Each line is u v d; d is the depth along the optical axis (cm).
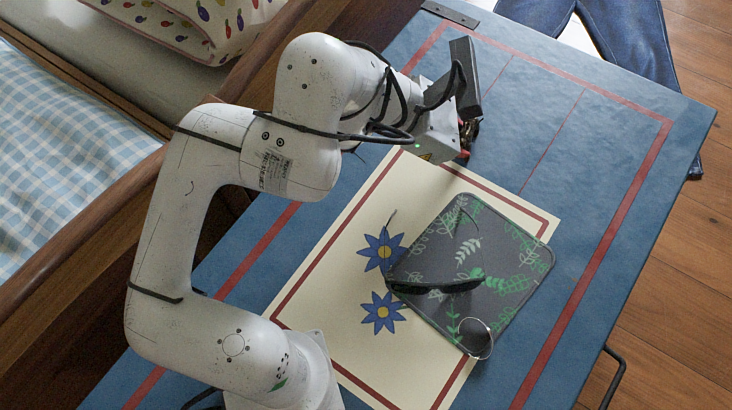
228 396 66.1
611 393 70.8
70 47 120.4
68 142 94.1
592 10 171.4
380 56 59.9
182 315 49.9
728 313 126.2
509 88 93.9
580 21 172.2
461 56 70.3
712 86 156.7
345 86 48.5
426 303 77.2
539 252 79.4
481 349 73.6
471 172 86.7
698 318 126.2
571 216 81.9
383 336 75.6
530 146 88.1
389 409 71.0
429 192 85.6
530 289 76.9
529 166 86.4
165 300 50.0
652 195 82.7
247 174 50.1
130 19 109.3
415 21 103.3
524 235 80.8
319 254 82.1
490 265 79.0
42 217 87.6
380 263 80.7
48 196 89.1
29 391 82.0
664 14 171.1
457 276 78.7
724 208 138.6
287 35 93.0
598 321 74.4
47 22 122.4
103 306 87.4
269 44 89.5
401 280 79.0
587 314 75.0
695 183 142.6
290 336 69.0
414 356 74.0
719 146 147.2
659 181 83.7
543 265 78.4
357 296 78.6
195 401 58.5
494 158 87.6
